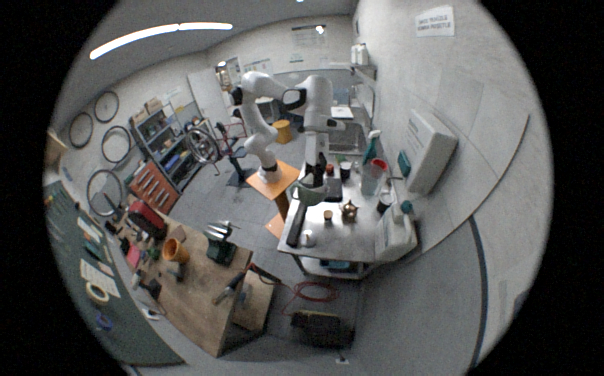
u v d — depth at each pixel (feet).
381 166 2.881
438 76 0.839
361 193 2.698
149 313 0.890
